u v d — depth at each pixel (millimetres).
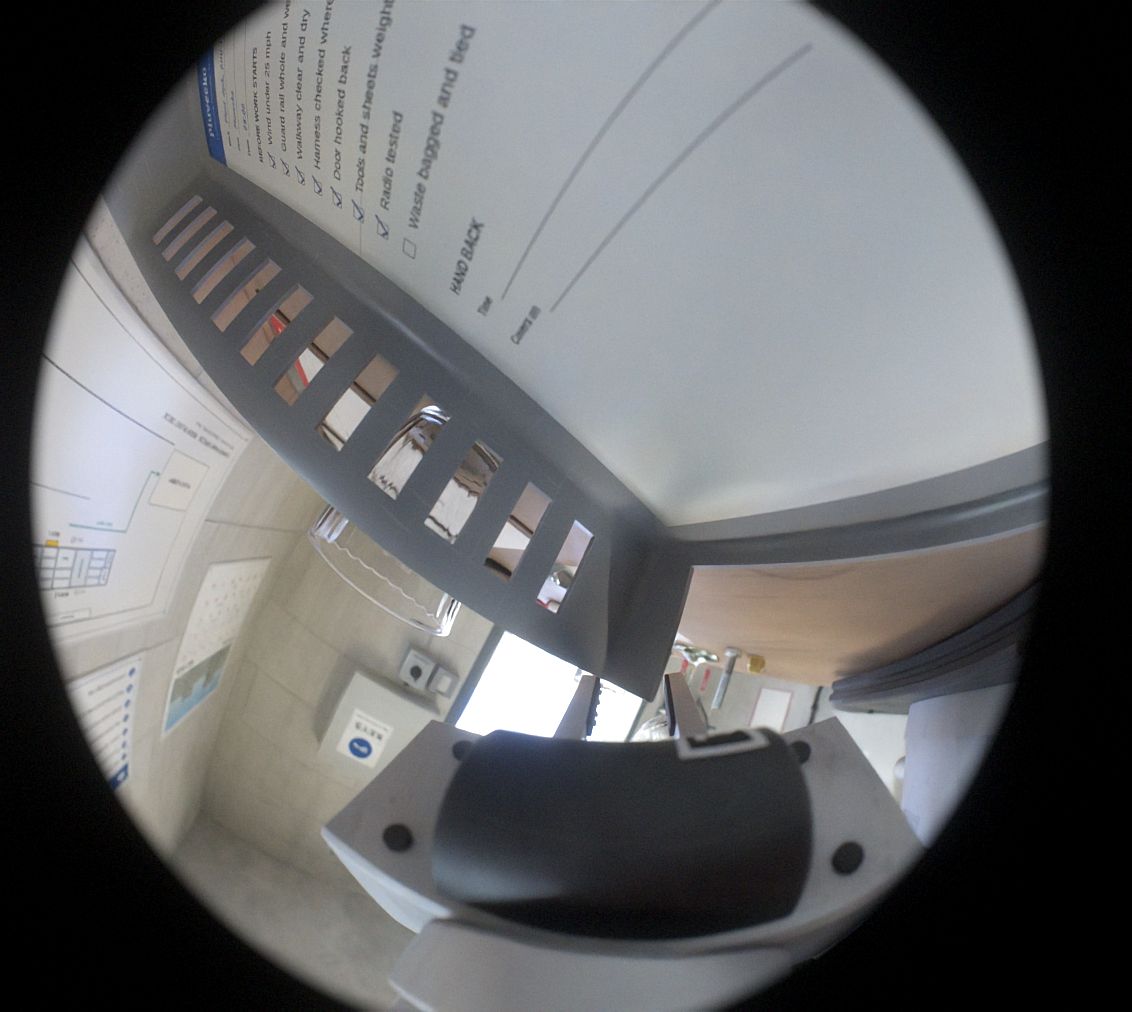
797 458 56
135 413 85
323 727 612
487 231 53
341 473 81
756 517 80
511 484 107
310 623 676
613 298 54
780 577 103
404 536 88
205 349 57
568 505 116
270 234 69
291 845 371
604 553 121
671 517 107
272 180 50
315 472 77
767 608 131
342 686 680
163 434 127
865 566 65
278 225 69
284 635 624
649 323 54
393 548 86
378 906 387
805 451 53
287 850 350
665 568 122
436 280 71
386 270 75
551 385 85
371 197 53
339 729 586
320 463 78
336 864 428
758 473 67
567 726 88
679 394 64
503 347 82
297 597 671
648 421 76
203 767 275
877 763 392
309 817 466
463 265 64
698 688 1418
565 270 54
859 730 577
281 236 71
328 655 682
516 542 266
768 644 175
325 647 683
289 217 66
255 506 383
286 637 626
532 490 165
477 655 908
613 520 125
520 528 227
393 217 57
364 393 177
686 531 109
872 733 507
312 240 74
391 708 679
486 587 98
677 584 112
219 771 337
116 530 79
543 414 99
